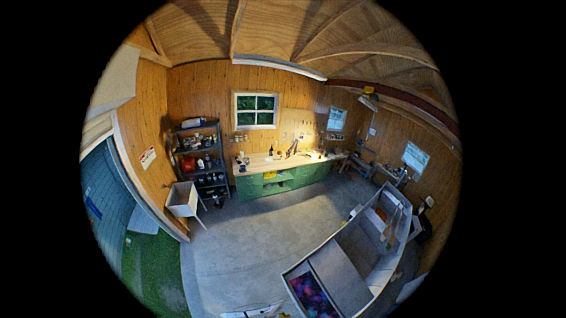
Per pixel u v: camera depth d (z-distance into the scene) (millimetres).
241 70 1522
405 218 997
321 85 2187
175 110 1413
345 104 2762
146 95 627
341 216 2166
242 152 2424
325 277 595
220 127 1977
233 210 2209
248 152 2529
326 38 861
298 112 2393
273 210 2325
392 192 1764
